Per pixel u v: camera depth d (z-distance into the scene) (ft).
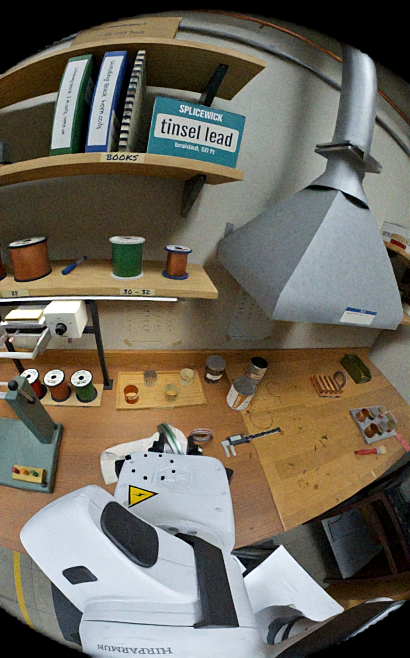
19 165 0.653
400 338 3.171
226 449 1.931
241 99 1.076
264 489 1.639
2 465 1.178
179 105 0.707
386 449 2.016
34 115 0.772
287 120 1.222
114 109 0.659
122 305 2.232
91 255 1.805
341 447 2.062
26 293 1.154
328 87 0.884
